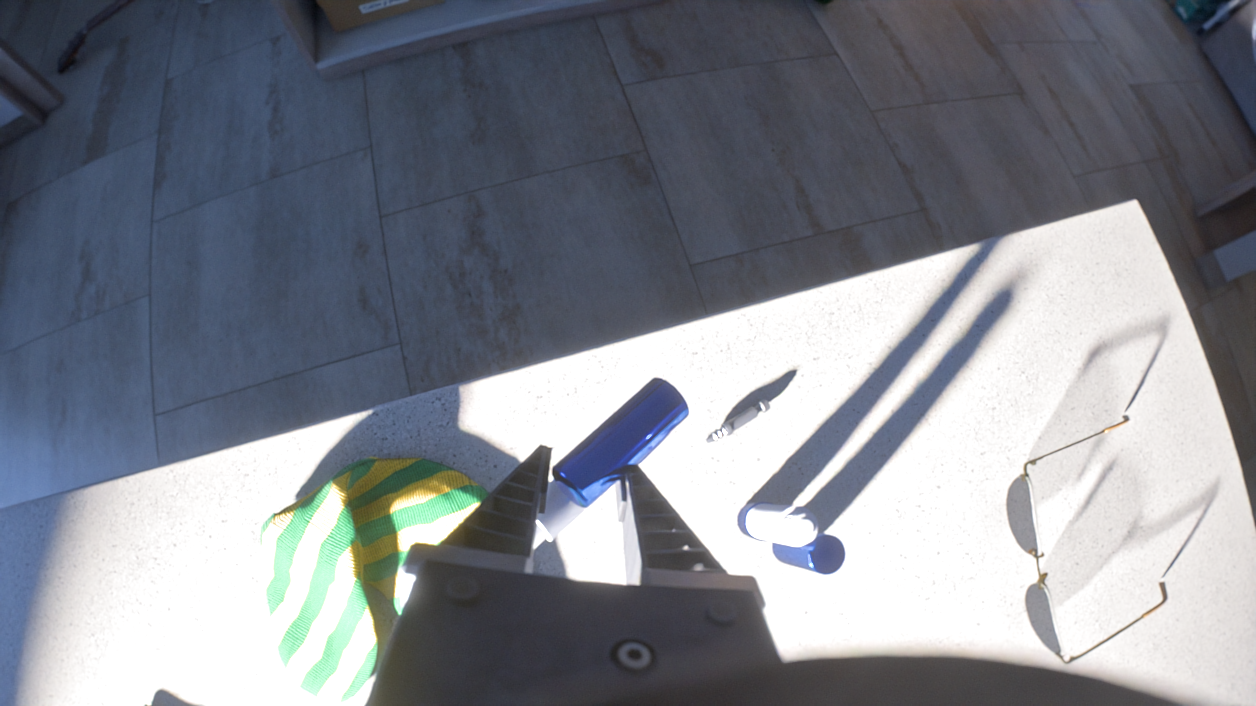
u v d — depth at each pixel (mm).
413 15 1173
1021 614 261
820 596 262
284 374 1031
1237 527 278
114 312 1043
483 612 93
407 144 1183
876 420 289
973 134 1283
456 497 259
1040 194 1248
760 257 1146
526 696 76
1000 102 1326
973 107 1310
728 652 91
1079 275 323
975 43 1386
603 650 88
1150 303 321
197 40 1265
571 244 1133
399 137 1187
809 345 298
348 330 1062
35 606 230
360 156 1171
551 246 1130
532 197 1158
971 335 305
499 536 137
